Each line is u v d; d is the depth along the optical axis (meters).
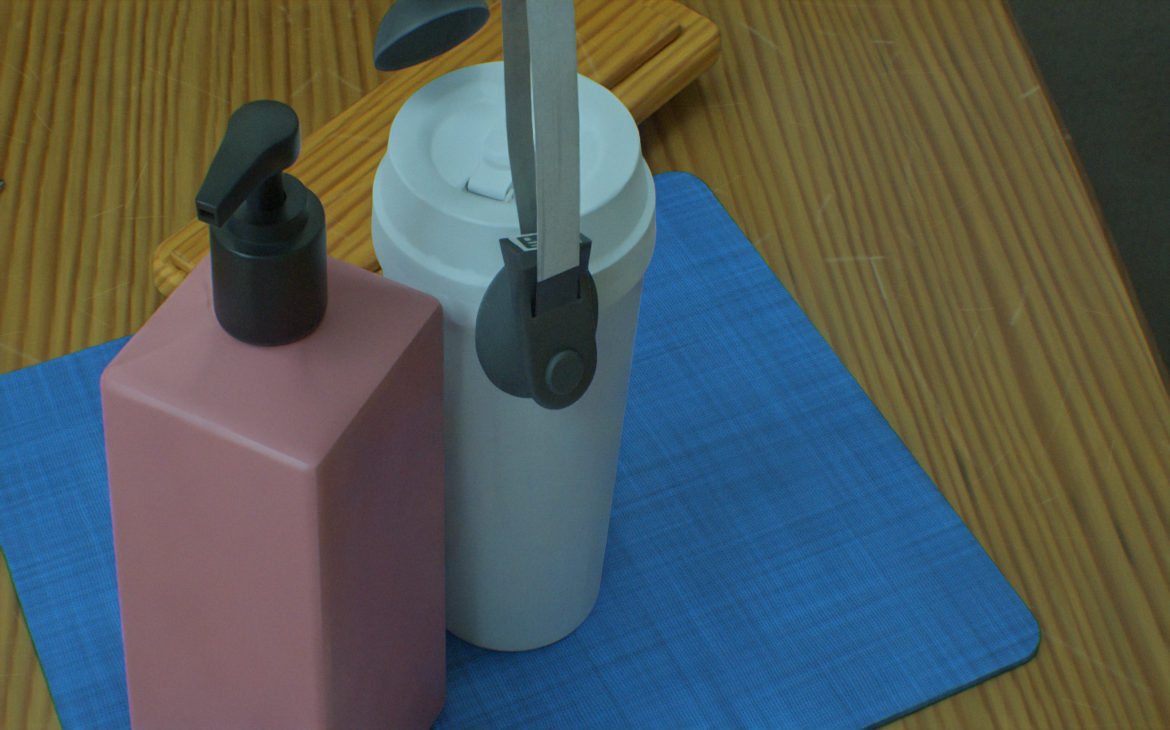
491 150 0.732
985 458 0.877
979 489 0.865
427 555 0.733
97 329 0.921
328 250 0.906
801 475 0.864
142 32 1.079
